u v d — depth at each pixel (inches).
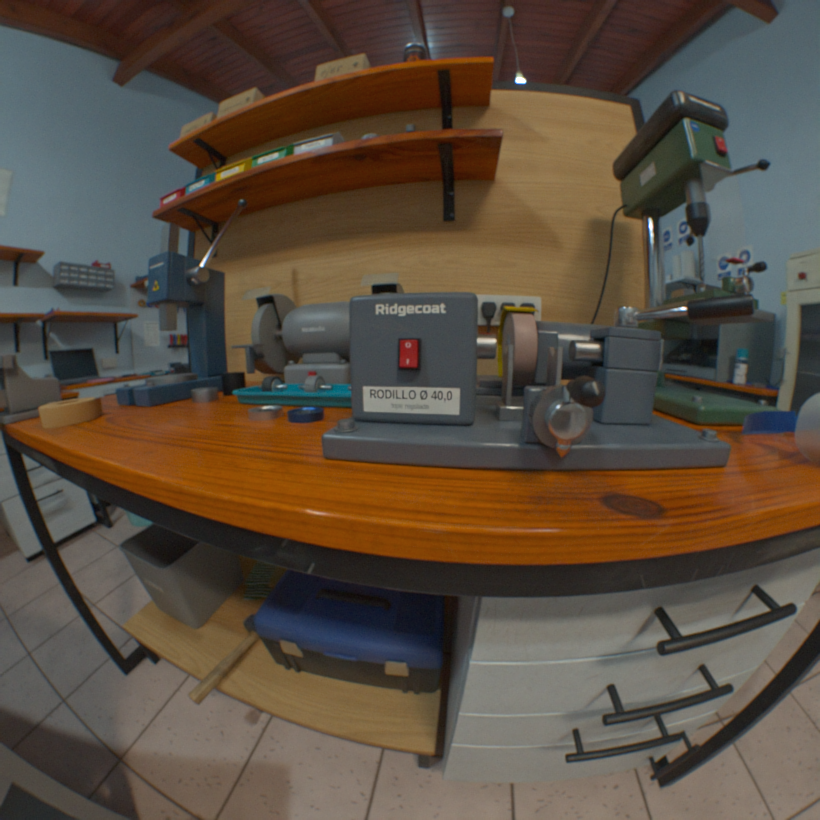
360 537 4.99
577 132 20.39
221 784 9.92
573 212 22.61
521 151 21.94
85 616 14.21
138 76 35.47
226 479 6.09
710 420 10.42
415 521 4.88
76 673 12.99
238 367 31.10
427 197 24.40
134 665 17.39
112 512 44.95
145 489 5.95
